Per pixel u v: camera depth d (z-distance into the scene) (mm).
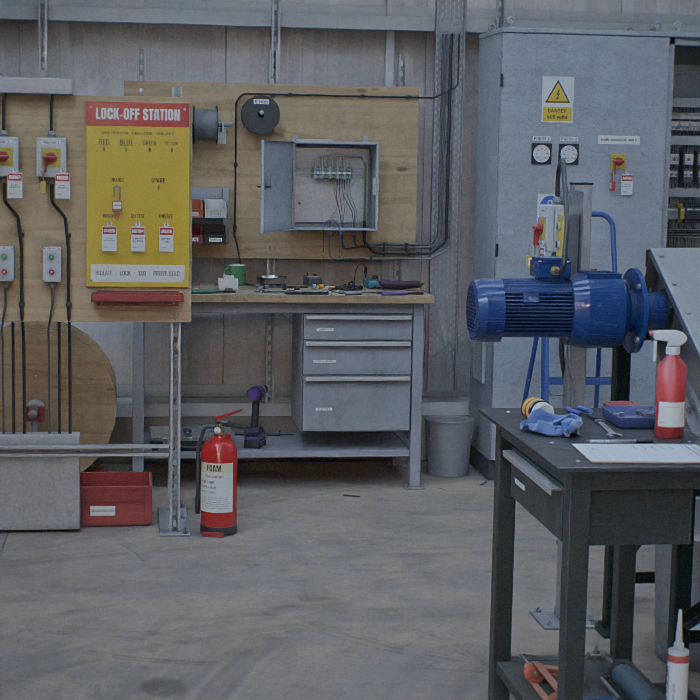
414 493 7280
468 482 7546
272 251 7752
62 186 6109
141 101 6188
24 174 6164
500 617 4296
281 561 6030
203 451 6386
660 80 7436
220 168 7669
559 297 4821
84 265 6238
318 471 7743
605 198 7472
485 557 6144
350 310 7240
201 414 7865
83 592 5561
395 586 5710
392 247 7808
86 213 6201
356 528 6581
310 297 7163
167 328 7990
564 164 5047
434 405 8016
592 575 5908
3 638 5025
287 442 7506
